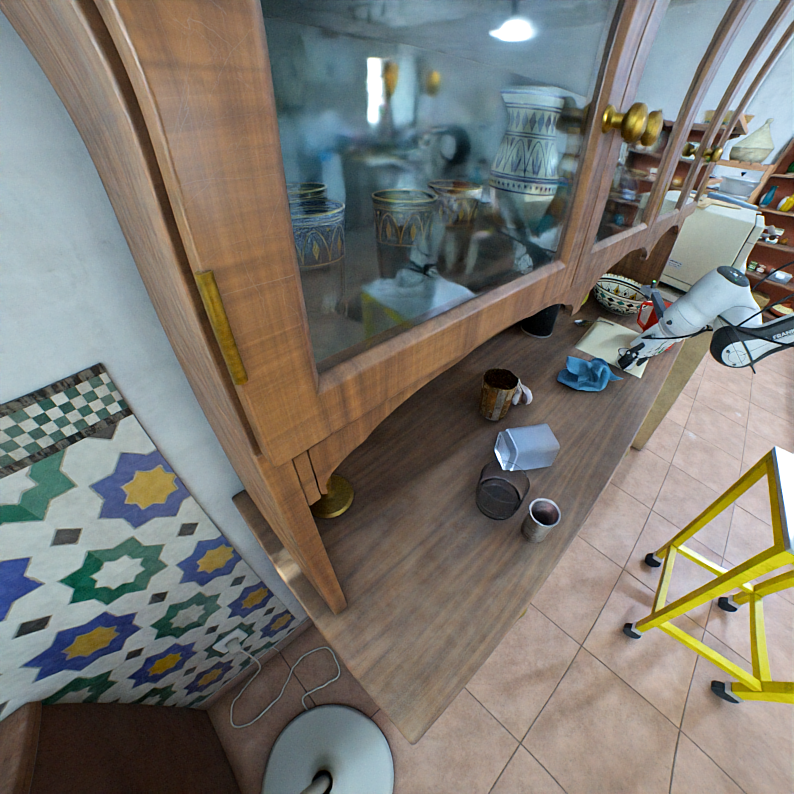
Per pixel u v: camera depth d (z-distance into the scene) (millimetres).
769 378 2418
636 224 509
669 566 1123
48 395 306
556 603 1228
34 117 217
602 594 1245
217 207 102
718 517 1481
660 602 1028
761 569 655
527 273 305
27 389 292
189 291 127
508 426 730
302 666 1054
